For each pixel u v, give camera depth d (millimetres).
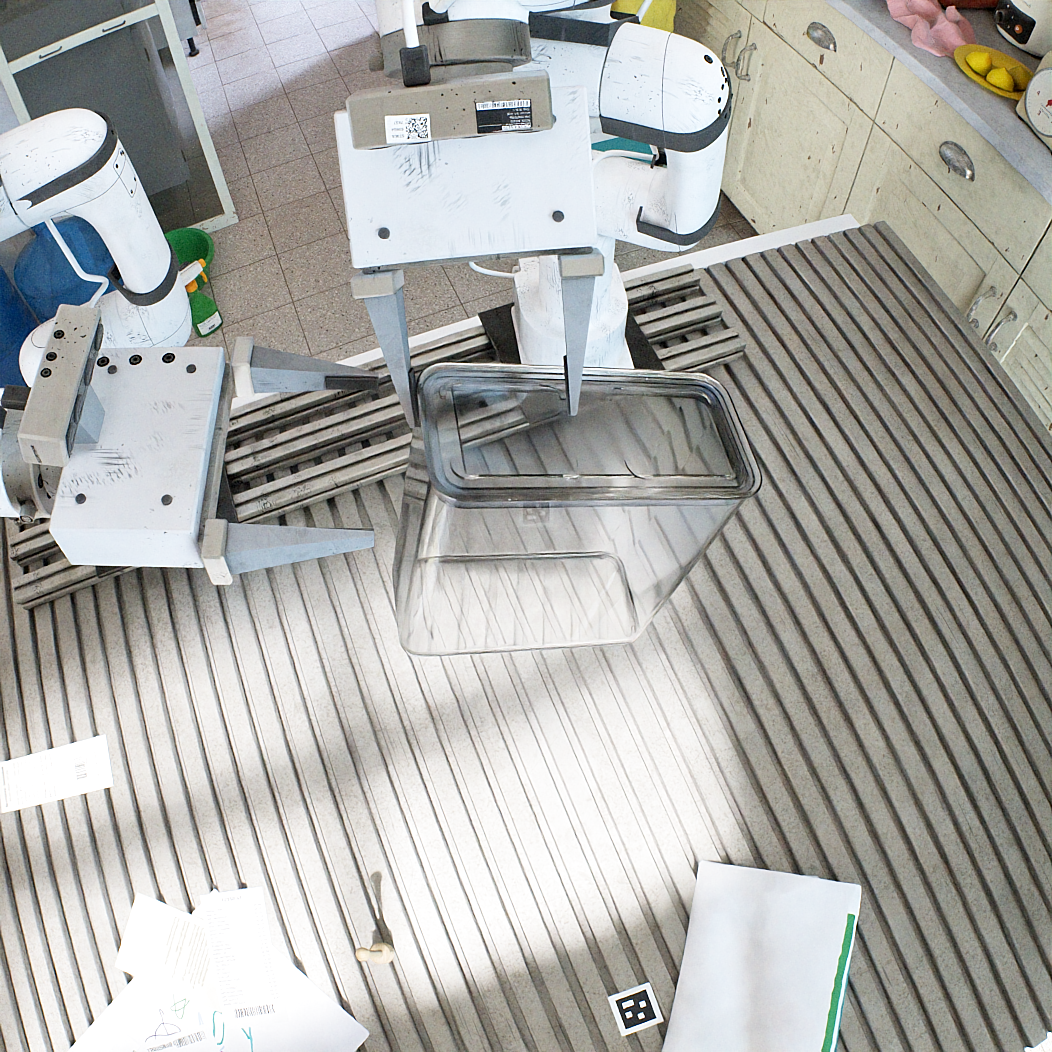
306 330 2149
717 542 917
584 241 417
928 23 1313
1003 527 912
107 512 417
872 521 936
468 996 706
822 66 1593
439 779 806
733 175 2140
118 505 420
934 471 951
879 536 914
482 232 417
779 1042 653
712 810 782
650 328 1022
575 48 555
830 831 764
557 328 921
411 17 323
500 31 365
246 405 987
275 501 924
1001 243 1331
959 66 1267
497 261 2240
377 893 755
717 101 559
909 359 1031
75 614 908
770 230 2083
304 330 2149
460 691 861
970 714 810
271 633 883
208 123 2633
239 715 841
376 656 868
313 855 773
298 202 2394
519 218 413
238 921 740
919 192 1491
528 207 411
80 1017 686
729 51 1906
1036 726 806
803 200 1889
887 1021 668
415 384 476
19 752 820
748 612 877
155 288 656
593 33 542
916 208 1526
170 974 712
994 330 1390
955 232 1440
